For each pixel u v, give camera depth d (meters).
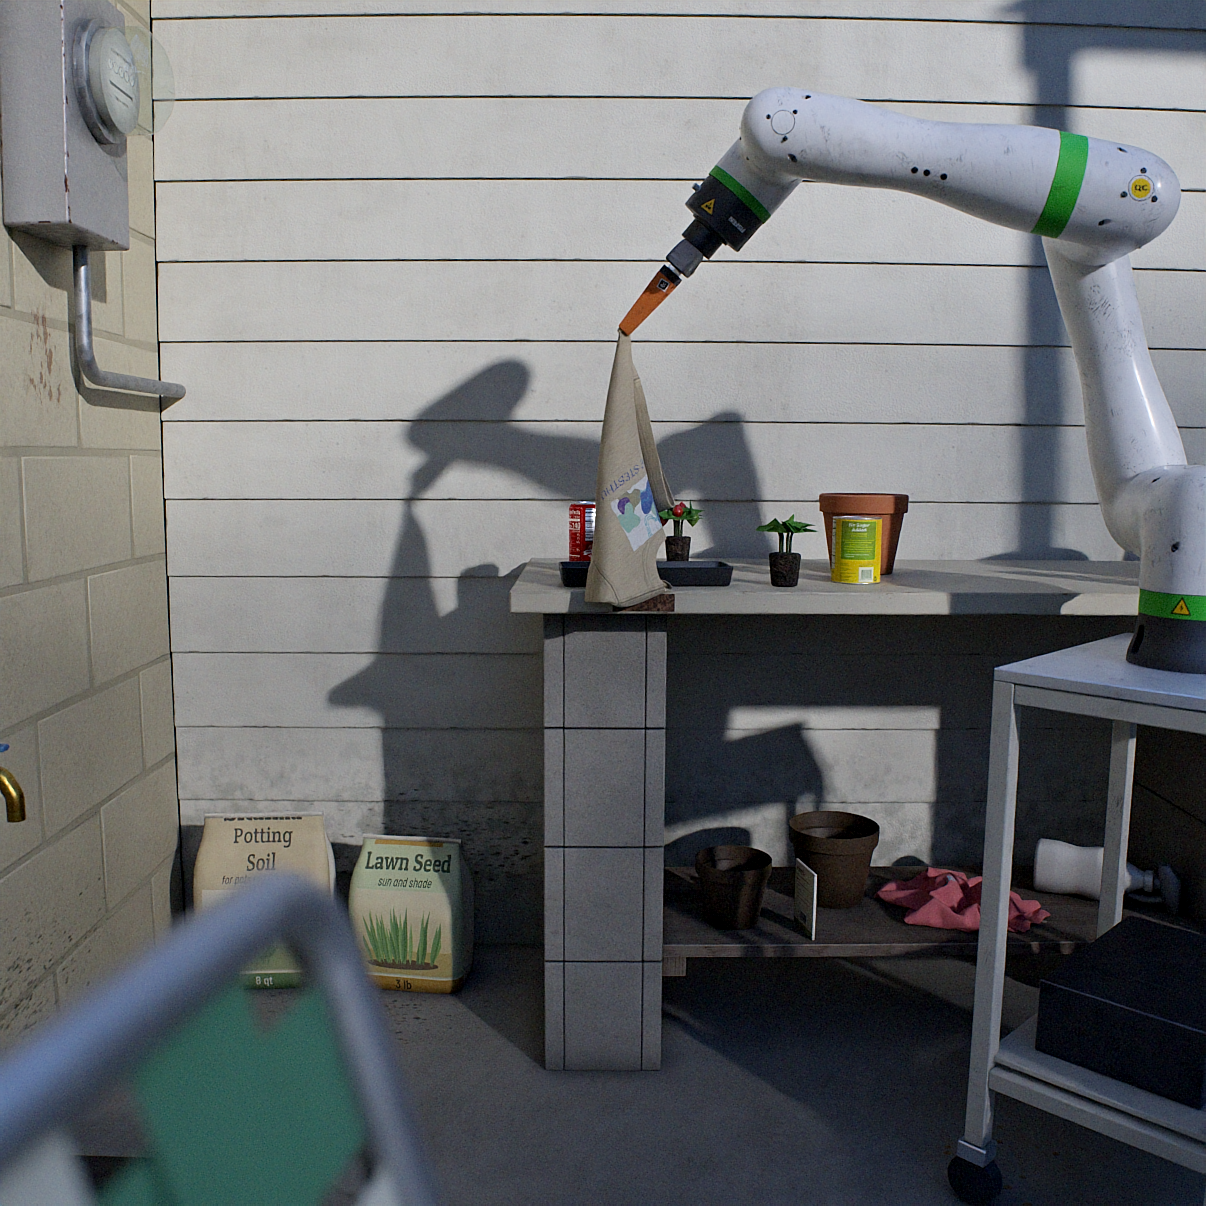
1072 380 2.181
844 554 1.746
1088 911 1.948
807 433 2.196
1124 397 1.521
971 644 2.246
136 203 2.042
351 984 0.346
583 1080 1.805
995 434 2.197
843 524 1.742
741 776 2.282
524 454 2.198
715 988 2.128
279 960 2.099
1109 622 2.243
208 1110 0.277
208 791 2.281
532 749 2.276
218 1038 0.288
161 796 2.193
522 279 2.156
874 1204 1.491
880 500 1.845
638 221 2.140
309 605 2.236
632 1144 1.631
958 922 1.862
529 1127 1.673
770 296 2.160
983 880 1.433
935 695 2.262
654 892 1.794
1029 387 2.182
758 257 2.146
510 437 2.195
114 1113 1.687
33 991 1.671
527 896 2.316
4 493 1.593
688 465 2.201
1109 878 1.715
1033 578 1.851
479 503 2.213
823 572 1.931
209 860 2.090
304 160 2.121
